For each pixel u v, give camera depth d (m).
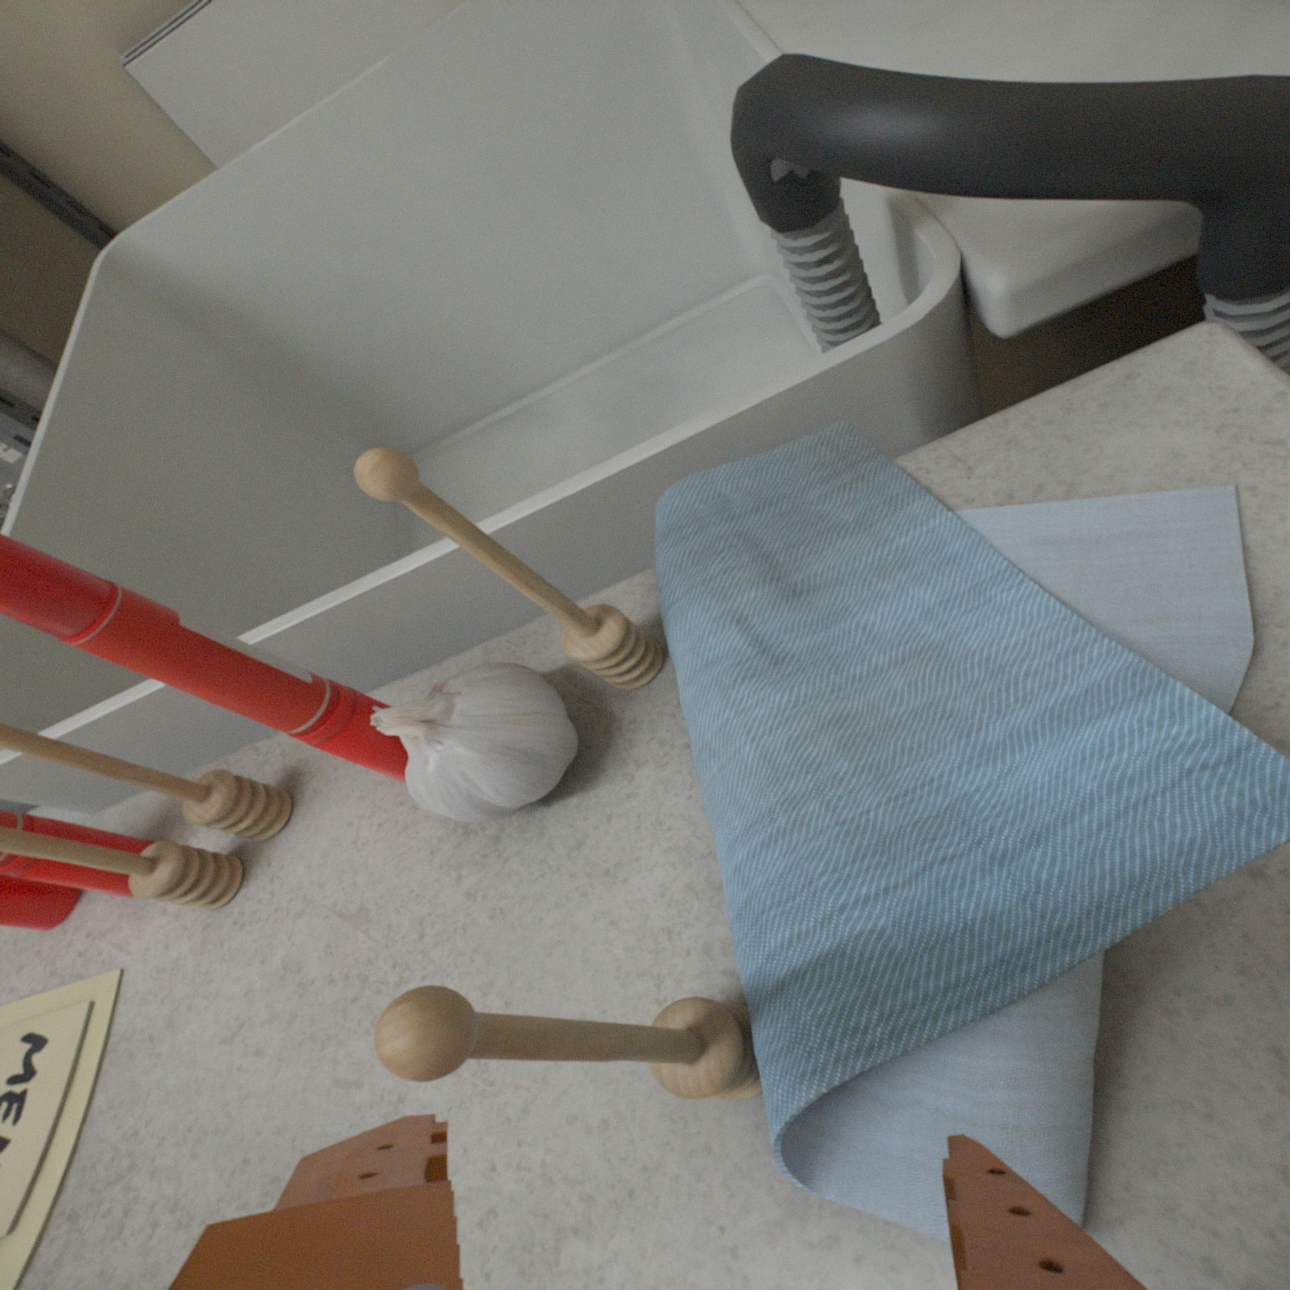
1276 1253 0.145
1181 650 0.187
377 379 0.838
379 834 0.271
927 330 0.277
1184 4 0.289
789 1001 0.164
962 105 0.194
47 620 0.185
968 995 0.155
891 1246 0.164
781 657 0.224
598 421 0.818
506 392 0.874
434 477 0.887
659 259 0.789
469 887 0.246
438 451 0.908
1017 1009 0.158
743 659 0.227
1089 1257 0.076
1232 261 0.238
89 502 0.550
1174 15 0.289
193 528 0.618
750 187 0.264
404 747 0.263
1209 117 0.200
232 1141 0.237
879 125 0.200
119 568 0.544
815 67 0.213
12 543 0.179
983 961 0.158
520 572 0.211
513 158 0.698
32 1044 0.285
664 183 0.735
